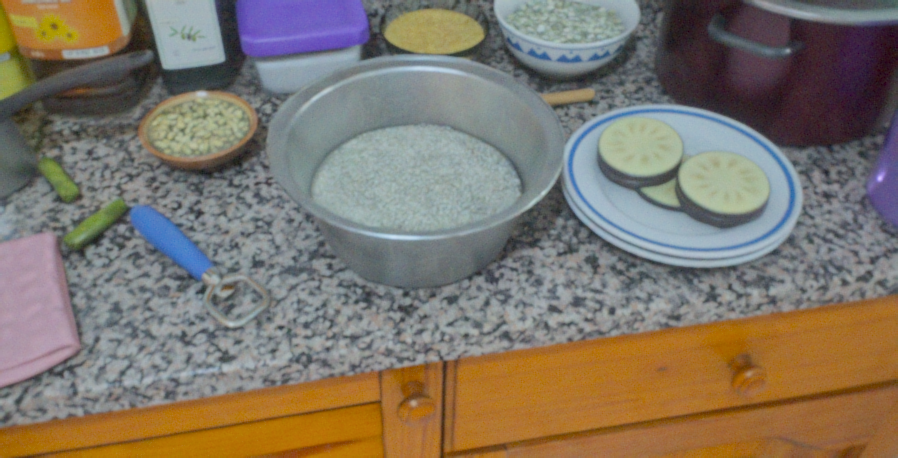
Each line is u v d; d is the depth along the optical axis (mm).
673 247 616
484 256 607
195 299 611
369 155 676
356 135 693
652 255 621
